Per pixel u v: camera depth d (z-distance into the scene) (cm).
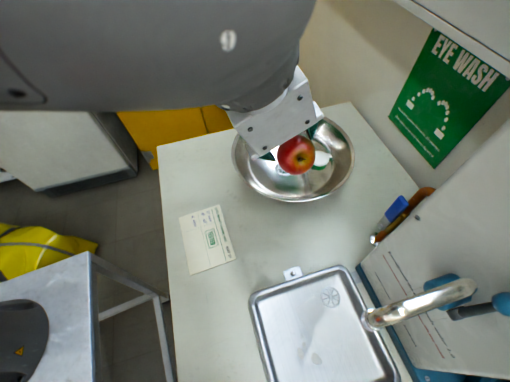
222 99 13.5
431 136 58.1
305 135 61.9
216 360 44.9
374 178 65.7
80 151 145.4
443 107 53.3
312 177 56.4
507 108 42.4
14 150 133.0
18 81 8.6
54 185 159.9
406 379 42.5
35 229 126.1
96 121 136.0
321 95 106.7
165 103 11.8
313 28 98.4
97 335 64.0
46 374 57.1
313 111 29.5
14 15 7.0
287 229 58.5
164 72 9.7
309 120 30.8
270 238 57.4
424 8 47.4
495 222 21.7
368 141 73.0
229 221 60.1
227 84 11.9
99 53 8.3
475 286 19.2
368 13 67.7
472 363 28.4
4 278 121.6
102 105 10.9
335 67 90.5
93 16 7.4
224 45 9.6
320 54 98.4
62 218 164.9
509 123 18.8
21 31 7.3
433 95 54.8
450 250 27.2
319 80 104.9
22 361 55.3
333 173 54.8
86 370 57.3
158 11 7.8
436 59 52.0
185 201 63.6
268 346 45.3
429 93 55.6
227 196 64.1
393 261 38.3
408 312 17.9
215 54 9.8
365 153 70.5
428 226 29.4
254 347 45.8
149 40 8.4
